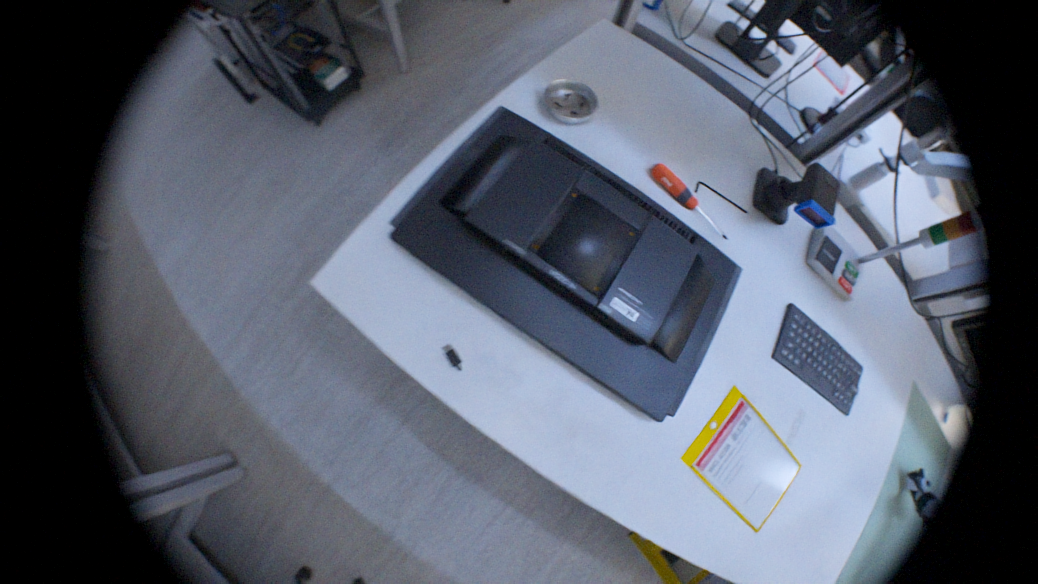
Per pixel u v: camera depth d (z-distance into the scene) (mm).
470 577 1049
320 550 994
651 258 427
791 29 787
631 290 414
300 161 1332
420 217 439
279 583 920
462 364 440
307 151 1347
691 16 690
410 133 1418
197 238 1192
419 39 1567
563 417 440
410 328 443
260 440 1061
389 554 1033
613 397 453
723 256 481
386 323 440
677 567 908
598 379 420
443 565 1049
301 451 1080
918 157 412
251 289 1185
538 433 432
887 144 726
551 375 450
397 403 1172
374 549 1030
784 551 421
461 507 1113
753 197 554
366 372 1181
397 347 435
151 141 1257
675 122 577
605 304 406
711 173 559
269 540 965
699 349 443
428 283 459
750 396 475
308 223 1275
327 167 1340
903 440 495
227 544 918
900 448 490
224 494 975
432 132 1431
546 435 432
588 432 439
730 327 496
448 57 1549
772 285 524
